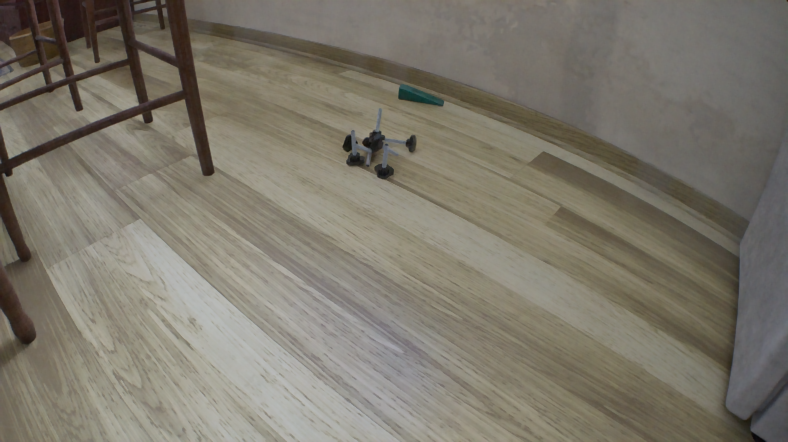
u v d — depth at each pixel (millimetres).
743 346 417
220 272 652
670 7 649
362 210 775
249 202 790
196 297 613
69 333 549
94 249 688
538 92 1000
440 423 468
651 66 753
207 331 567
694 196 786
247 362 532
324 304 608
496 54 1032
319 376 519
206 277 644
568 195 834
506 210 784
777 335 314
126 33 904
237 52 1555
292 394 499
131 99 1217
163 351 538
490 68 1064
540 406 477
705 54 637
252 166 888
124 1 853
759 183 647
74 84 1121
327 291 627
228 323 578
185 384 502
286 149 943
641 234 740
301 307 603
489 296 620
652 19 696
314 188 826
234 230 729
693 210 797
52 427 435
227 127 1032
